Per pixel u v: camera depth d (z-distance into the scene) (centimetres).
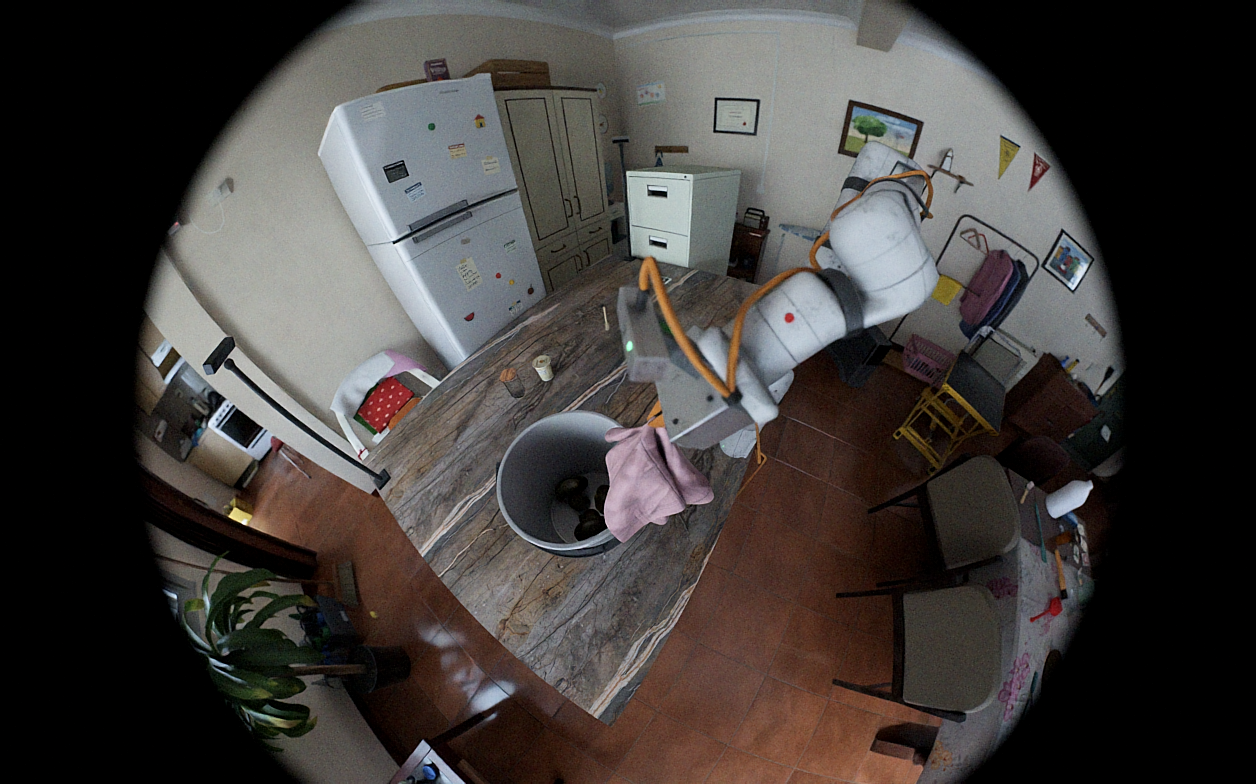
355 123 38.3
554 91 102.6
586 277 145.4
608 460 46.1
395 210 66.5
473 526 64.9
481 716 79.6
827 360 206.5
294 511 144.3
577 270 200.9
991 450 133.3
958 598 43.1
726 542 130.6
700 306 119.1
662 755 71.0
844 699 73.1
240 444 147.4
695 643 102.3
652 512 41.4
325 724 42.5
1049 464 54.2
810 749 61.8
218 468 123.9
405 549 132.7
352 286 102.1
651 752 72.2
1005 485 49.2
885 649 82.3
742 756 66.4
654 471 36.3
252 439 160.8
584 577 56.8
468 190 85.3
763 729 73.0
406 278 92.6
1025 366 112.3
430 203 75.8
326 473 168.0
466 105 62.5
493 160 85.9
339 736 42.8
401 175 61.2
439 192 76.2
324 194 67.7
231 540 62.1
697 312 116.1
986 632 29.2
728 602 112.4
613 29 115.0
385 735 62.7
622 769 67.4
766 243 224.5
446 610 112.7
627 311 19.9
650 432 34.4
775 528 131.8
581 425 58.0
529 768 66.1
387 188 59.9
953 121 60.9
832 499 136.7
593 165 159.2
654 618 50.5
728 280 134.6
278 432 85.5
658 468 36.3
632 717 83.2
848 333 18.0
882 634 87.4
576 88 110.3
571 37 105.7
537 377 97.4
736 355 18.5
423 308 107.2
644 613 51.3
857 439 158.5
